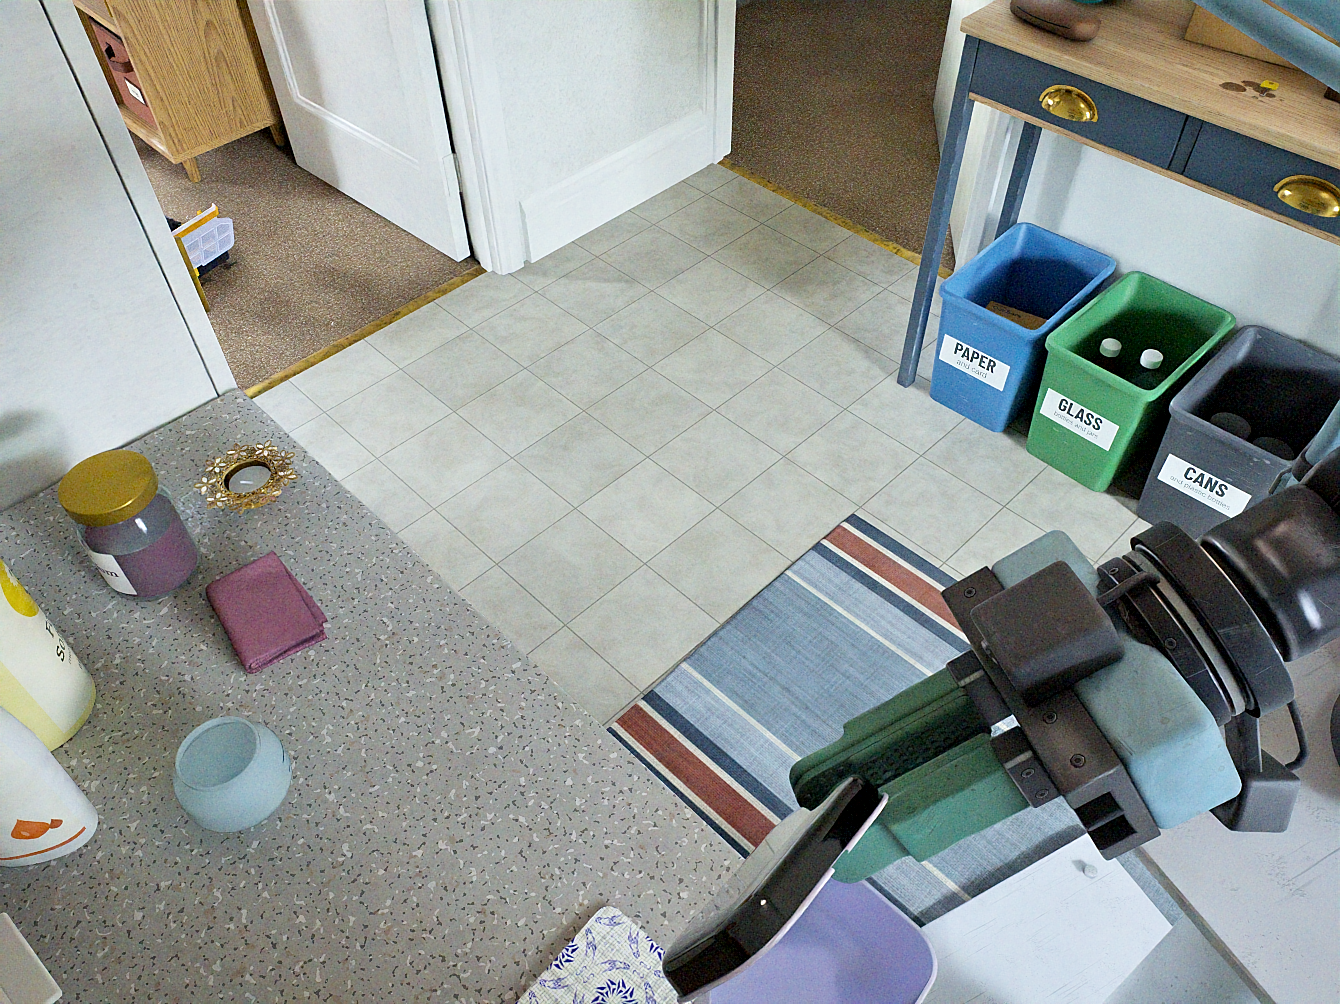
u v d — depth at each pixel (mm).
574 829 706
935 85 3230
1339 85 596
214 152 3038
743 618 1910
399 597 837
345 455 2211
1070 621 331
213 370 989
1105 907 1541
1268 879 646
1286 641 335
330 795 725
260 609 812
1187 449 1880
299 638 795
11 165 774
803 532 2049
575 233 2709
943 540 2029
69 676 741
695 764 1719
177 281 916
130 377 930
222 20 2696
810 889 321
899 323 2470
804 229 2732
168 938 663
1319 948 619
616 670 1846
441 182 2487
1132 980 1081
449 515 2094
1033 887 1562
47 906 678
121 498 770
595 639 1890
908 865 1601
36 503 912
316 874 688
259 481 907
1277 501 349
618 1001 631
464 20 2158
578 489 2135
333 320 2515
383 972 647
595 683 1829
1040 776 352
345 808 719
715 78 2772
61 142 789
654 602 1943
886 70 3300
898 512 2079
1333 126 1483
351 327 2496
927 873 1592
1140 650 336
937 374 2234
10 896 683
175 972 649
